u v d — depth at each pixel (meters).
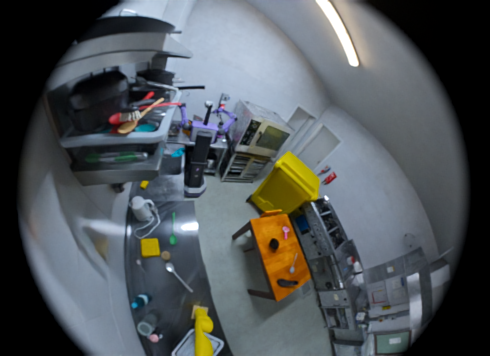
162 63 0.735
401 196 1.170
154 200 1.126
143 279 0.675
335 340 1.266
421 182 0.677
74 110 0.095
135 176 0.385
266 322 1.410
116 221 0.649
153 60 0.659
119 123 0.247
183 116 1.279
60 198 0.152
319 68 1.331
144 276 0.693
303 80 1.747
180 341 0.479
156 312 0.563
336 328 1.252
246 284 1.744
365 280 1.547
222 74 1.468
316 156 3.521
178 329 0.547
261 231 1.569
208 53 1.108
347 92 1.303
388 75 0.351
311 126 2.887
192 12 0.461
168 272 0.811
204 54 1.106
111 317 0.229
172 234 1.012
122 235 0.716
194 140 1.488
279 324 1.430
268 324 1.392
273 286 1.186
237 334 1.163
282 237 1.646
